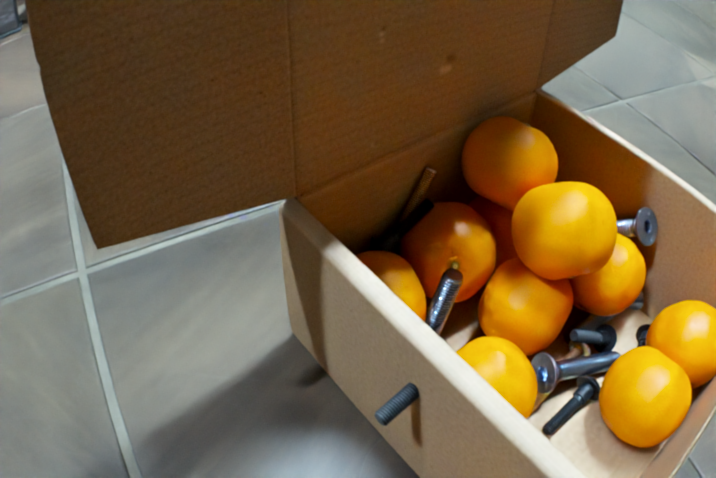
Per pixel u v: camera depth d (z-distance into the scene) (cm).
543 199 27.3
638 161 31.0
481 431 19.7
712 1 106.6
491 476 20.4
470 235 31.0
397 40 25.0
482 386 19.7
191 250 39.1
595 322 33.1
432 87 28.6
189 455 28.0
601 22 35.5
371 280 23.3
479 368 25.6
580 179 35.7
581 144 34.4
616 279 29.7
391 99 27.2
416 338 21.4
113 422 29.3
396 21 24.2
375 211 31.8
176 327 34.2
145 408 29.9
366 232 32.4
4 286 35.8
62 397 29.8
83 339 33.1
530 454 17.8
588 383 29.6
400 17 24.2
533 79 34.5
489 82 31.6
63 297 35.5
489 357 26.0
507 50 30.9
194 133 20.8
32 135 50.3
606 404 26.6
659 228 31.5
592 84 59.5
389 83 26.4
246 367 32.3
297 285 29.0
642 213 30.8
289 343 33.7
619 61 65.3
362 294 23.3
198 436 28.8
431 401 22.0
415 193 32.4
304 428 29.5
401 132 29.1
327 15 21.7
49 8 14.0
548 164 30.3
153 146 19.8
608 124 53.2
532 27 31.1
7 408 28.6
